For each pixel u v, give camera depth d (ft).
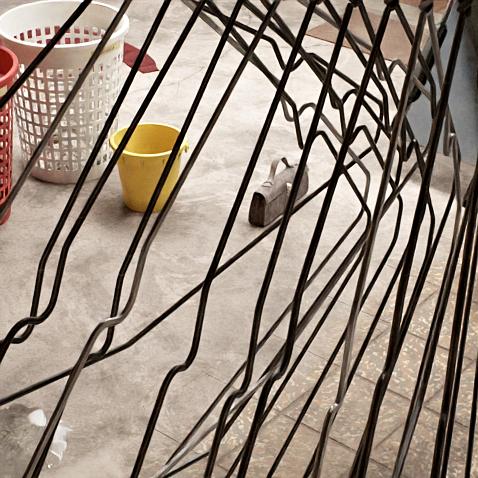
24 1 18.266
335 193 13.301
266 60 16.455
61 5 13.594
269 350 10.819
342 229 12.642
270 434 9.842
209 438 9.790
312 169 13.774
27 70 1.433
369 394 10.303
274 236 12.502
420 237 12.527
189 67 16.215
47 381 1.648
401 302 1.211
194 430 1.915
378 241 12.445
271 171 12.682
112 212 12.879
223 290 11.632
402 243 12.418
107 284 11.693
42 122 13.008
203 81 1.418
